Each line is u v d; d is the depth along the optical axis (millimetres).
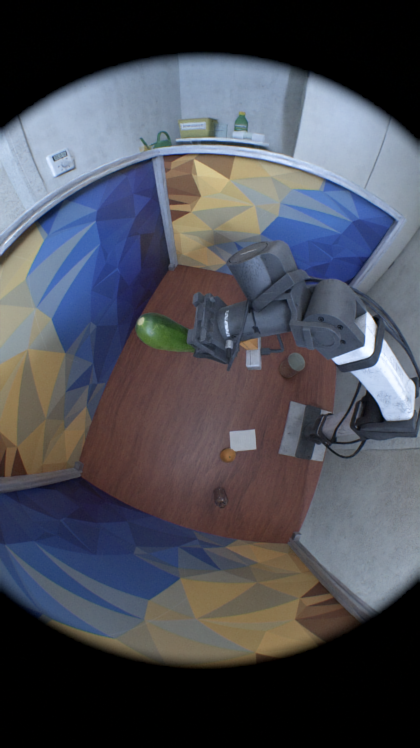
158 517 474
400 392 145
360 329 154
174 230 695
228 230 629
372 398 243
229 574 243
